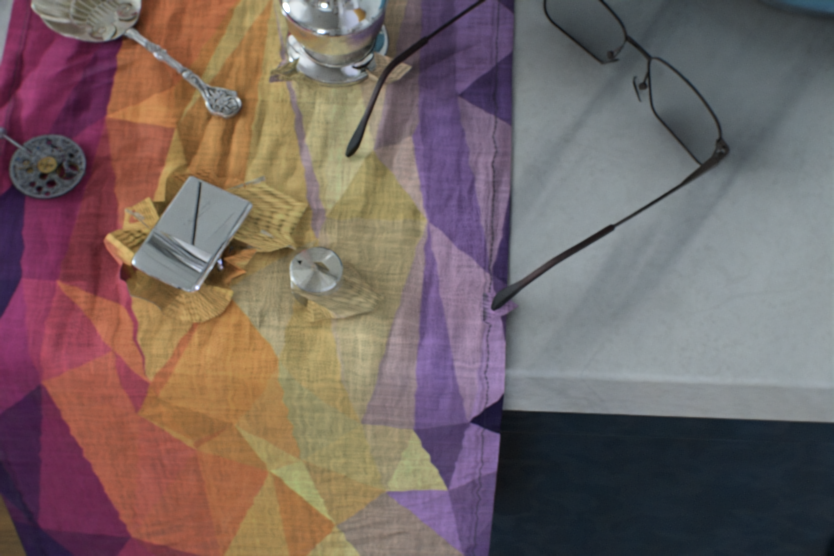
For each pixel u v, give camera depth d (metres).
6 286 0.917
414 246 0.929
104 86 0.976
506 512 1.145
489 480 0.979
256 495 1.004
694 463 1.078
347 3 0.935
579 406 0.921
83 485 1.003
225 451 0.961
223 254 0.917
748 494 1.110
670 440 1.055
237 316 0.907
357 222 0.936
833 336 0.906
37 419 0.941
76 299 0.913
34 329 0.904
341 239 0.931
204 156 0.955
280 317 0.908
